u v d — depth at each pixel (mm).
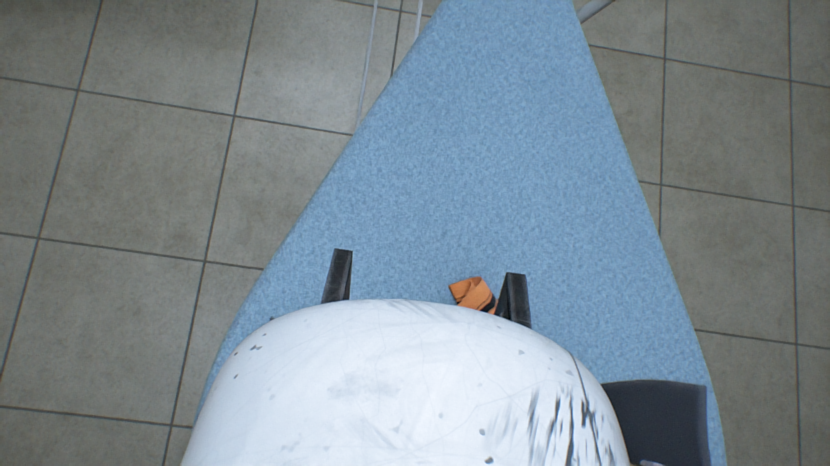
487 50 496
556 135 487
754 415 1373
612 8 1560
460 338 98
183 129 1357
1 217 1271
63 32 1372
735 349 1401
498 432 86
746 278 1443
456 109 481
